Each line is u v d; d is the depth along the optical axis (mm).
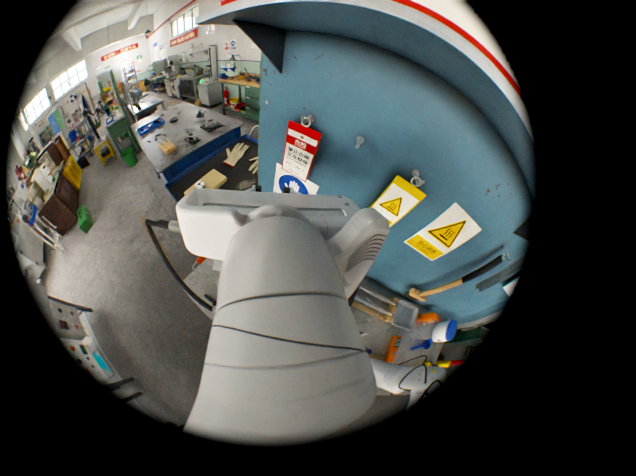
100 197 1419
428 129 139
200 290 400
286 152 329
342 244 86
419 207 207
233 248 79
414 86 123
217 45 2590
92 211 1234
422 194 174
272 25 150
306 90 239
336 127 248
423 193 172
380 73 146
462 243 141
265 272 55
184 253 1205
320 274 55
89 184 1530
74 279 522
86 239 949
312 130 257
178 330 712
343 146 261
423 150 161
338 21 82
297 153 311
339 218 129
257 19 117
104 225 1170
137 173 1818
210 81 2995
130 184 1664
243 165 941
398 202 215
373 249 80
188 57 3371
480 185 90
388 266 345
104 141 1682
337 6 51
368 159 241
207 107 3497
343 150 266
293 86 248
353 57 156
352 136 238
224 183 832
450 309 180
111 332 400
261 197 164
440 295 219
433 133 136
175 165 861
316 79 215
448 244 173
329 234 118
